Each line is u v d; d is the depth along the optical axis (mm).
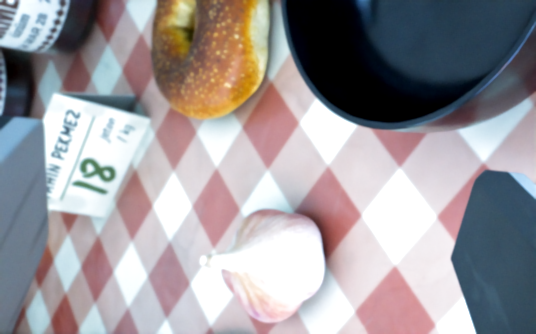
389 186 282
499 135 249
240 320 340
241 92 328
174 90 335
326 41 247
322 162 308
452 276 260
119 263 419
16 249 79
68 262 462
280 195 325
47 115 372
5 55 504
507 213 94
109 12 442
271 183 330
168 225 386
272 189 329
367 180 290
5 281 75
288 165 323
